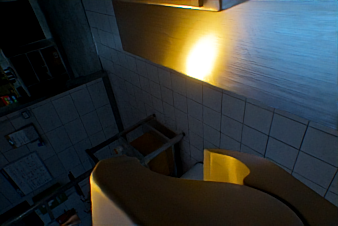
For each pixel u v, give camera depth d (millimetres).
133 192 84
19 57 4576
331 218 70
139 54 619
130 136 3890
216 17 376
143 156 2210
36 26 4530
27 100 2850
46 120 3041
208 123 2015
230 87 421
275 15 305
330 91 297
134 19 561
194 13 407
